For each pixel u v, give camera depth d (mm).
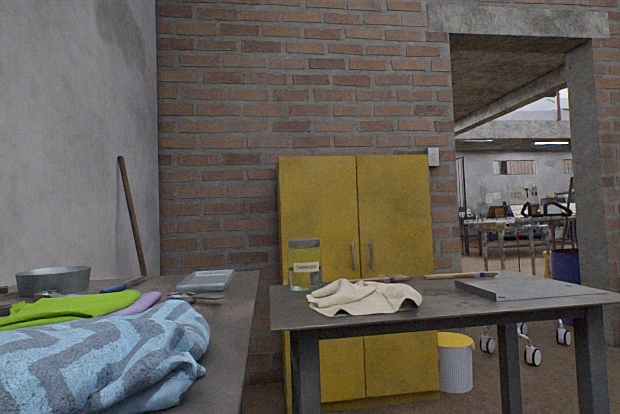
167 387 275
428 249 1936
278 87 2316
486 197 12208
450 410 1835
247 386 2185
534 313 758
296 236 1842
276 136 2295
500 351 1068
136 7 1894
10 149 924
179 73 2230
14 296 759
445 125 2458
